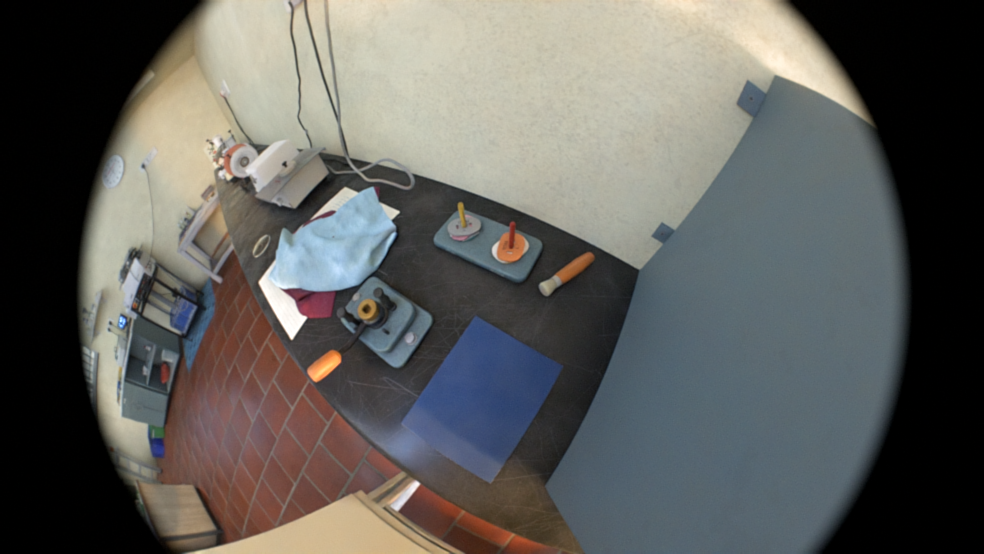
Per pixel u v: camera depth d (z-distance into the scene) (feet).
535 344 0.947
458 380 0.875
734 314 0.299
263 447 2.535
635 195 0.790
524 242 1.069
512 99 0.713
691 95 0.354
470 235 1.101
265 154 1.115
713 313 0.372
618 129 0.611
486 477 0.709
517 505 0.663
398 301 0.949
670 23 0.199
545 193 1.062
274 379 3.198
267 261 1.180
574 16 0.327
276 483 2.239
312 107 1.194
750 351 0.223
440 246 1.118
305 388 3.188
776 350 0.165
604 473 0.442
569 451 0.730
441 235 1.127
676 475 0.237
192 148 1.893
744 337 0.250
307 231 1.127
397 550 0.546
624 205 0.862
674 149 0.539
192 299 3.376
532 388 0.858
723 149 0.410
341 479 2.545
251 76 0.880
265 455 2.465
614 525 0.269
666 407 0.388
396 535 0.645
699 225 0.569
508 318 0.997
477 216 1.177
